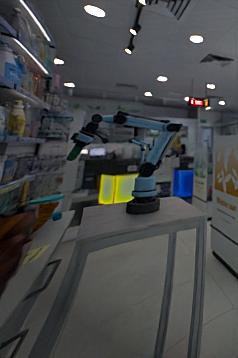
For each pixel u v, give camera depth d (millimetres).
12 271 703
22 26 1594
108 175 4935
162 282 2218
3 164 1497
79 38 3535
